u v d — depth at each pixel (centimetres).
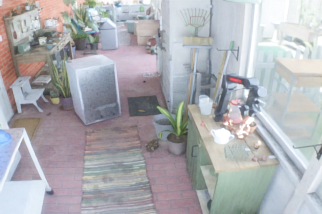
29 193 188.1
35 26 449.3
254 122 172.2
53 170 256.0
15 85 344.3
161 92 422.7
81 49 670.1
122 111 368.3
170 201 220.2
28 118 351.3
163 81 389.4
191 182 241.4
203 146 189.2
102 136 312.3
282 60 159.3
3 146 162.5
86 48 680.2
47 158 273.8
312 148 132.6
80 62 317.6
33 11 435.8
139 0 991.4
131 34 827.9
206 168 200.3
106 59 324.7
